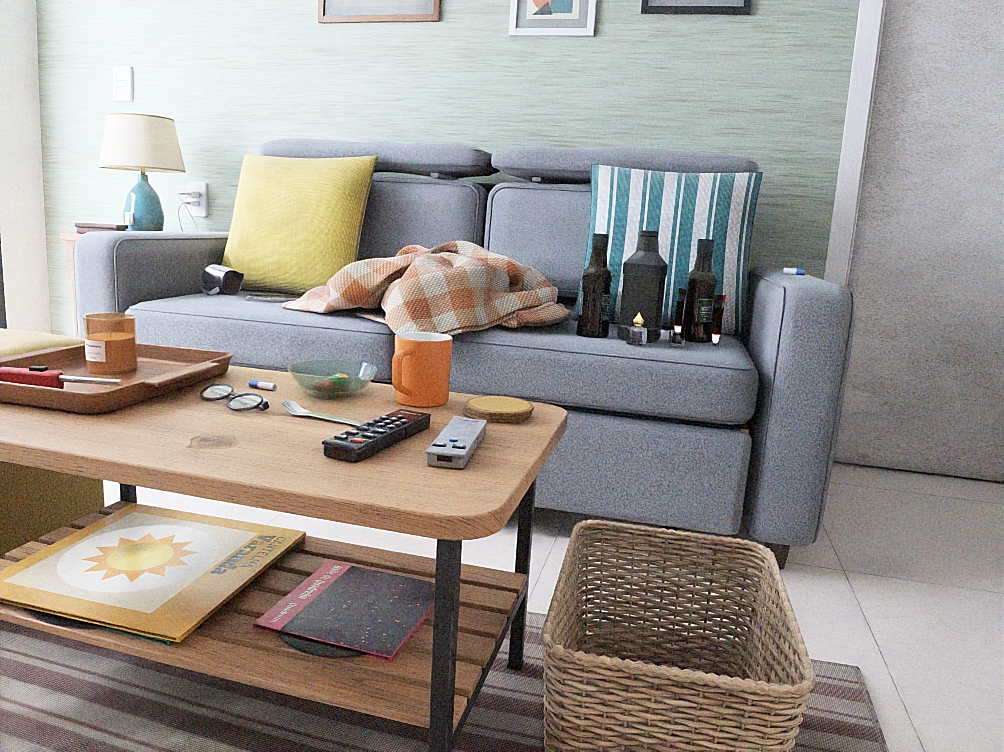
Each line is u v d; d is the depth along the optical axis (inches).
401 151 79.90
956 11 76.19
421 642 33.95
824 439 53.73
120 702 37.42
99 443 29.45
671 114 83.55
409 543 59.69
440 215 79.74
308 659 32.46
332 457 29.48
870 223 82.43
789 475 54.77
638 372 55.61
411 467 29.11
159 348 44.84
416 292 58.39
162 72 98.54
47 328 110.86
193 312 65.10
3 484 45.39
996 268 79.99
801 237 82.59
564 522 65.98
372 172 79.05
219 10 94.78
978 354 82.12
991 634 50.01
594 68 84.67
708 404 54.74
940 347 83.01
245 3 93.71
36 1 101.45
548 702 30.33
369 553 42.72
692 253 67.24
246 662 31.45
